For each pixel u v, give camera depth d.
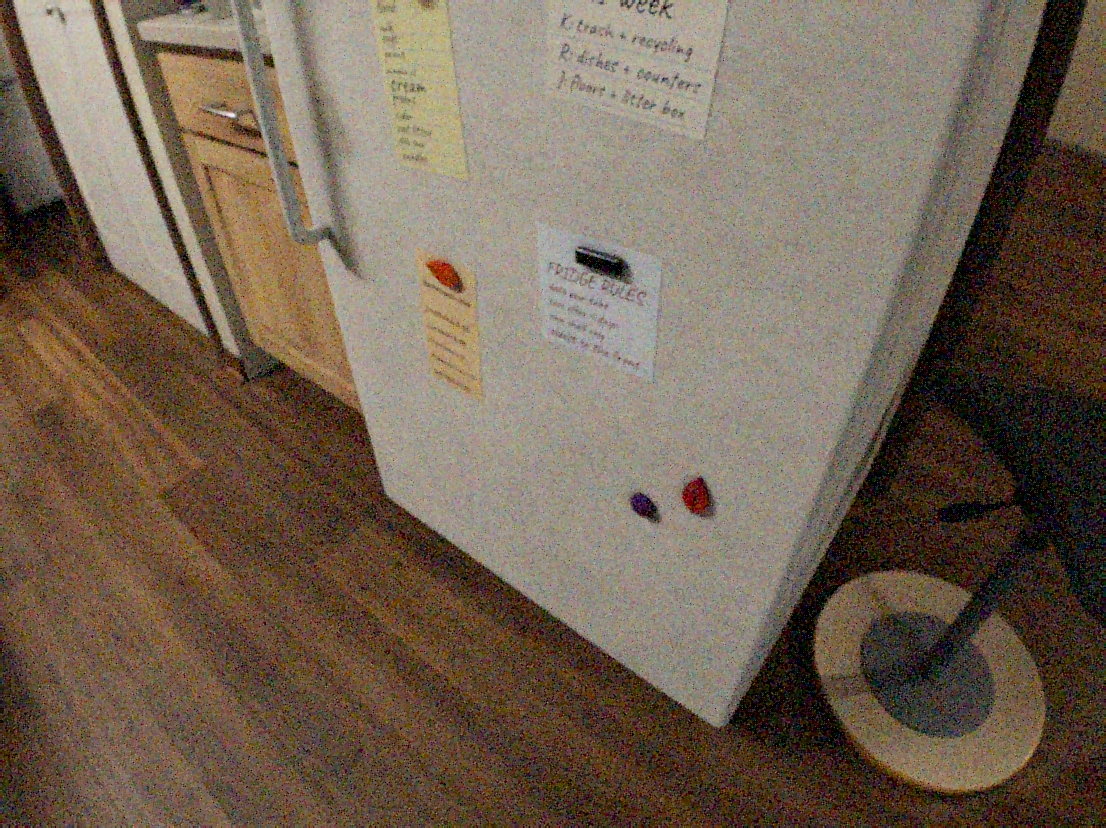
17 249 2.467
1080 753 0.921
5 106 2.441
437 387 0.887
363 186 0.746
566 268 0.604
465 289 0.724
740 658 0.763
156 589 1.213
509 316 0.699
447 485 1.038
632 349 0.604
